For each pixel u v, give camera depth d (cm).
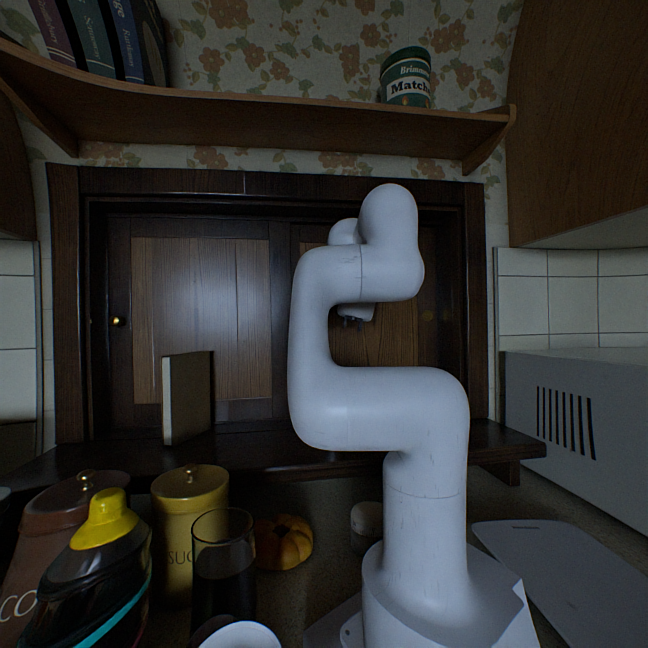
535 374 70.8
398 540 30.6
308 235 88.6
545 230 73.7
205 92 58.3
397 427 29.2
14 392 68.5
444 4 82.6
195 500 41.0
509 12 84.8
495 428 74.7
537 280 85.7
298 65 77.6
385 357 92.2
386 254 42.2
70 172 69.0
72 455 63.3
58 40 55.7
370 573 33.2
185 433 71.0
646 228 71.8
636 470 54.4
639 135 59.5
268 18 76.6
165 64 70.8
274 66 76.8
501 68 85.0
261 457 61.5
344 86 79.2
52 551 38.8
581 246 84.3
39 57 55.0
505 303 84.3
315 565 47.1
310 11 78.0
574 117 68.4
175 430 68.3
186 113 62.5
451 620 28.6
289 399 32.4
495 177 84.9
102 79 56.0
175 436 68.2
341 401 29.5
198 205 76.4
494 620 29.2
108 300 79.6
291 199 76.3
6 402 68.3
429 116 64.8
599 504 59.6
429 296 93.6
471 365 82.1
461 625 28.4
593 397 58.3
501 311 84.2
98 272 75.6
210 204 75.9
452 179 83.2
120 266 79.9
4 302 68.2
